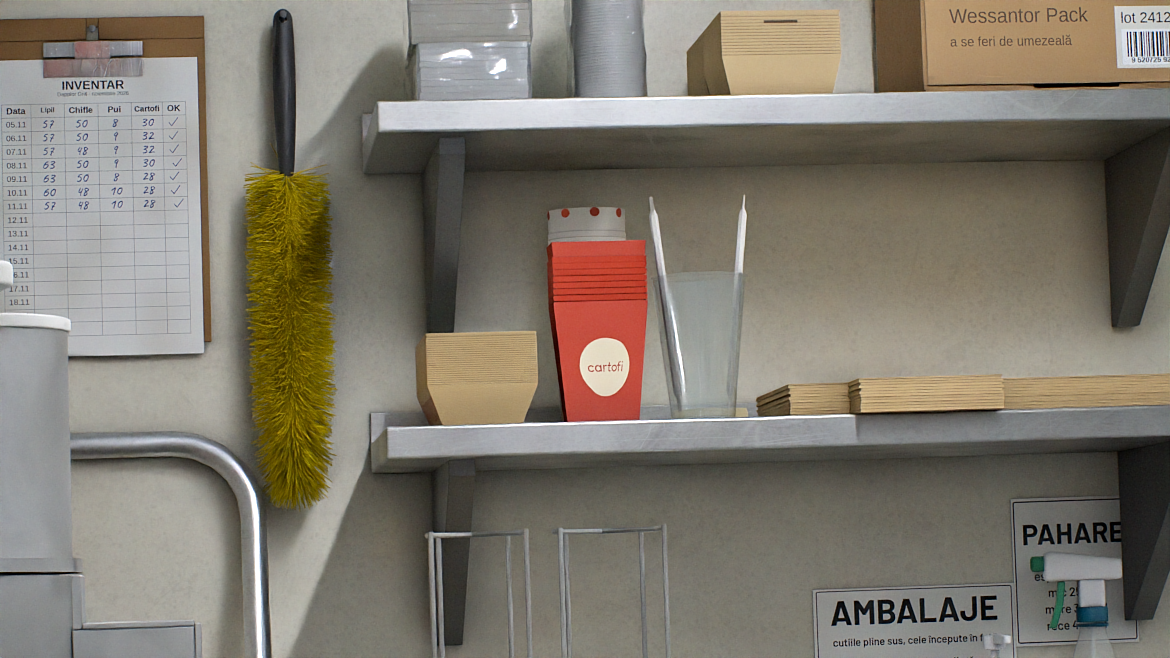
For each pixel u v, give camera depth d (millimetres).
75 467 3373
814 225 3473
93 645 1984
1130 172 3409
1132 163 3400
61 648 1970
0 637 1930
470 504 3198
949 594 3453
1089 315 3495
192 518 3381
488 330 3429
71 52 3399
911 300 3477
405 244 3427
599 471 3428
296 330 3347
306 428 3340
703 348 3450
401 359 3417
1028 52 3239
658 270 3236
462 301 3428
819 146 3335
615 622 3416
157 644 1988
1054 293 3493
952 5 3235
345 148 3429
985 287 3486
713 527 3435
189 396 3391
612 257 3207
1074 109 3213
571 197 3449
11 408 1979
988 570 3461
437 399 3176
